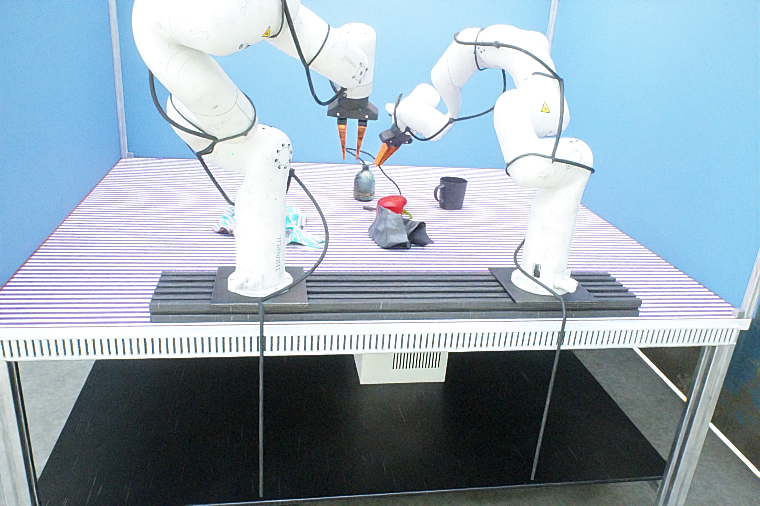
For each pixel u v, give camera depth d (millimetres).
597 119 2030
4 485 1239
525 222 1899
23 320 1137
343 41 1098
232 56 2214
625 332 1296
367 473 1527
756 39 1367
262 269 1188
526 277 1322
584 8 2118
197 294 1215
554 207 1246
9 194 1289
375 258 1541
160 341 1136
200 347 1151
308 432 1656
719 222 1477
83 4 1791
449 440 1668
